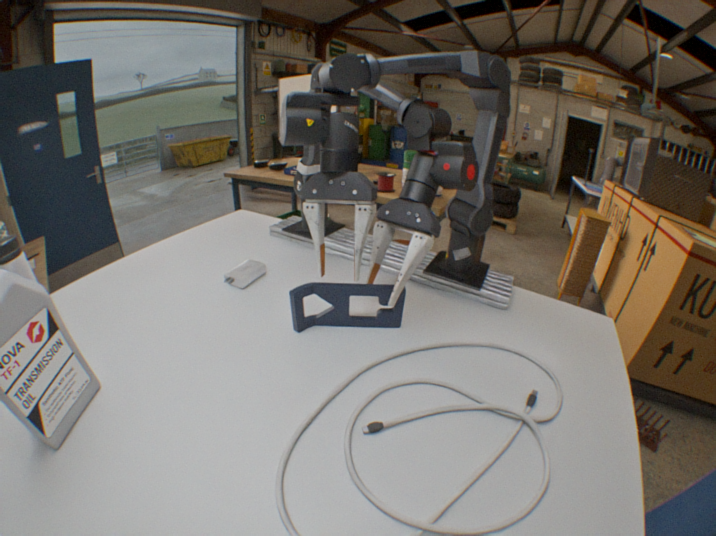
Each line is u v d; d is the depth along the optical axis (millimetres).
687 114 4632
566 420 307
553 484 231
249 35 3946
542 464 258
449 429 322
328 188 405
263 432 314
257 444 299
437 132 416
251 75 4375
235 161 8394
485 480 254
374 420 339
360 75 337
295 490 252
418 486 257
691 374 894
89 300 514
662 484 655
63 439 227
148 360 393
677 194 1255
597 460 241
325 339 471
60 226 1707
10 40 1180
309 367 416
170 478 237
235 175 1900
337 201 422
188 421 312
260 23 4135
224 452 282
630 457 227
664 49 3168
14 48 1330
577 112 5067
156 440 276
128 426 283
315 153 676
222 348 438
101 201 2016
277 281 623
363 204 412
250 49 4104
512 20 5430
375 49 7352
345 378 400
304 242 775
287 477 265
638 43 3839
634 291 1326
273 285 608
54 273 1731
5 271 178
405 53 8393
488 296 550
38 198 1461
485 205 510
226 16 3404
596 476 222
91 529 151
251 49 4120
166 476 238
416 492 251
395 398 369
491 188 511
